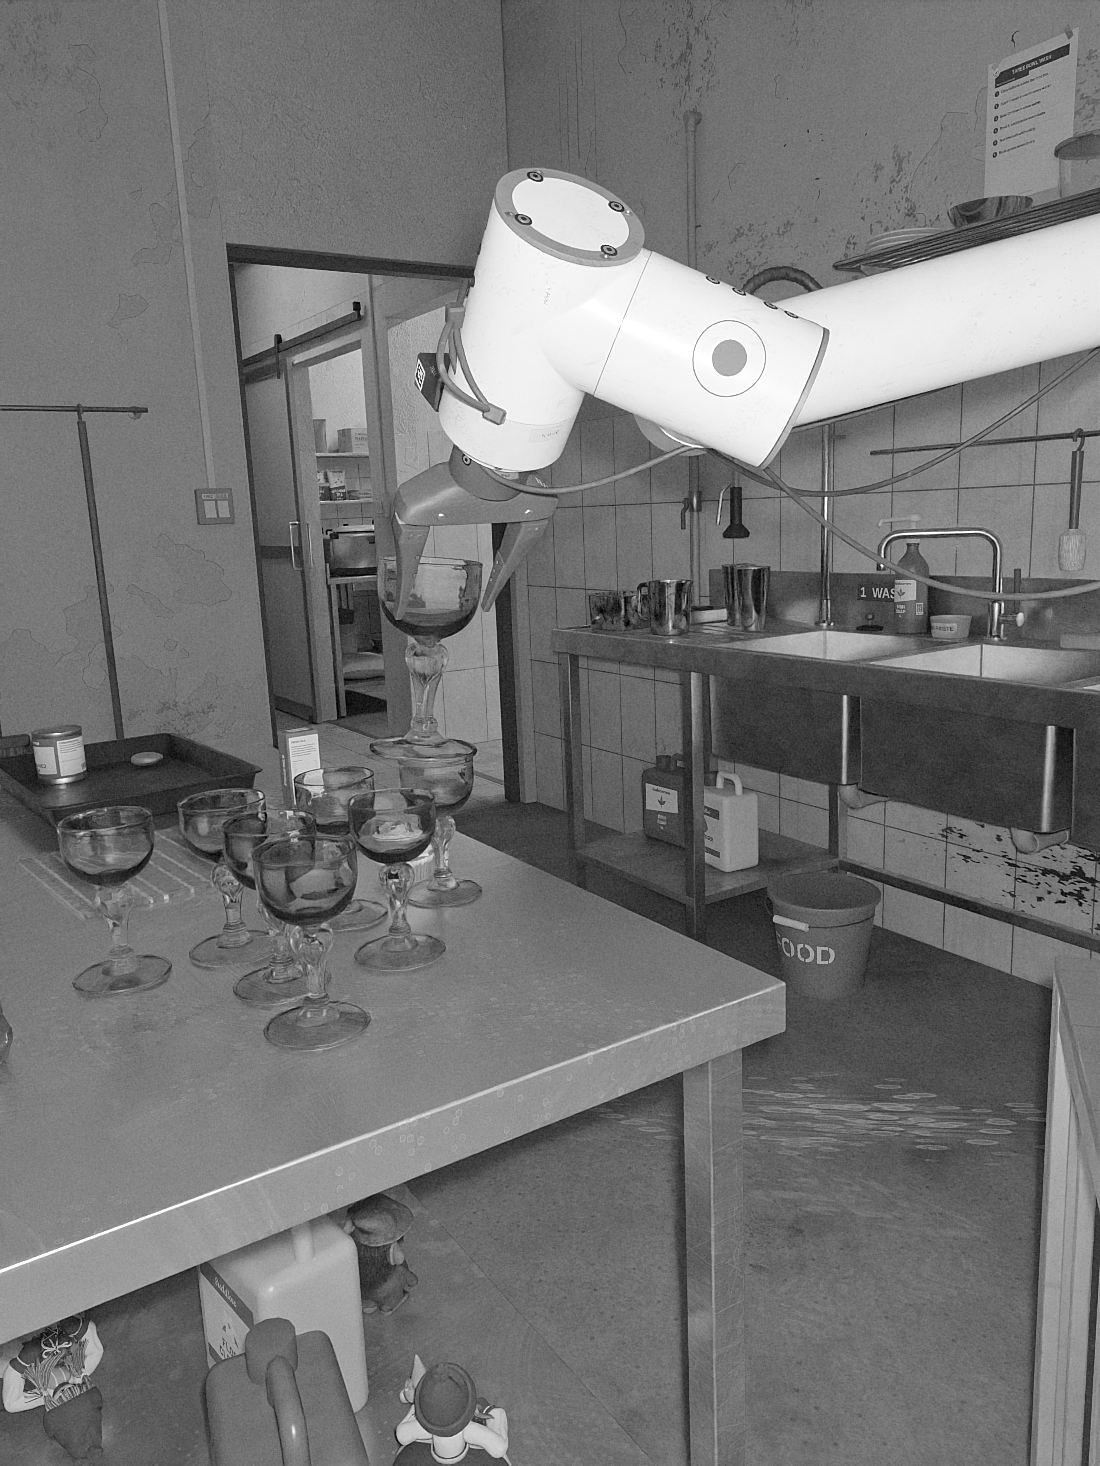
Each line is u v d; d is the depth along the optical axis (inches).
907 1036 96.69
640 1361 61.32
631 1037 32.25
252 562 148.79
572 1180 77.95
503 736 179.85
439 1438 42.00
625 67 137.03
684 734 108.23
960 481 105.03
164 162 135.78
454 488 26.54
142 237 135.62
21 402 131.02
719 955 37.78
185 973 38.20
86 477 132.52
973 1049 94.00
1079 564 94.10
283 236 144.91
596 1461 45.82
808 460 120.57
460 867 48.37
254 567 149.12
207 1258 25.87
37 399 131.90
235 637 149.01
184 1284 57.49
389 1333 53.40
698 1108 36.43
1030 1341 61.72
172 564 143.19
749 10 119.04
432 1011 34.43
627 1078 32.33
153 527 141.18
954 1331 62.63
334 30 144.74
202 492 142.61
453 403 24.56
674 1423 57.15
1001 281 25.38
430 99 153.17
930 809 113.44
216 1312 48.83
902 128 105.26
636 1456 45.98
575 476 157.82
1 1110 29.71
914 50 103.08
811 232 116.11
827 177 113.39
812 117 113.95
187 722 147.15
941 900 110.77
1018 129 95.64
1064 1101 39.09
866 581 115.21
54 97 128.46
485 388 23.60
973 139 99.40
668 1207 74.53
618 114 139.25
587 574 158.77
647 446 143.33
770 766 100.88
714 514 134.43
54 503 134.51
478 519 27.59
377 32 147.84
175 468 141.61
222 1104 29.48
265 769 69.26
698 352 21.90
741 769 136.90
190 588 144.88
